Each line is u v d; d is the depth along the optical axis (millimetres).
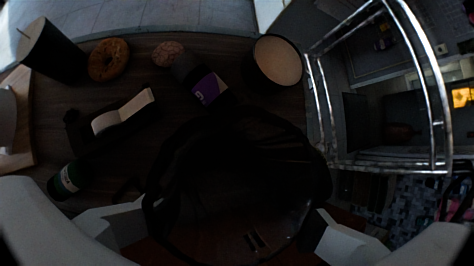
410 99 1218
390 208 783
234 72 265
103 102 194
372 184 822
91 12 658
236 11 1018
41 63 81
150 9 822
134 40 215
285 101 291
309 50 800
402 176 740
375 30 889
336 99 1253
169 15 864
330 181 168
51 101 151
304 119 302
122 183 194
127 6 764
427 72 1906
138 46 217
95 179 178
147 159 212
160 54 208
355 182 998
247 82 258
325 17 644
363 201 878
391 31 726
